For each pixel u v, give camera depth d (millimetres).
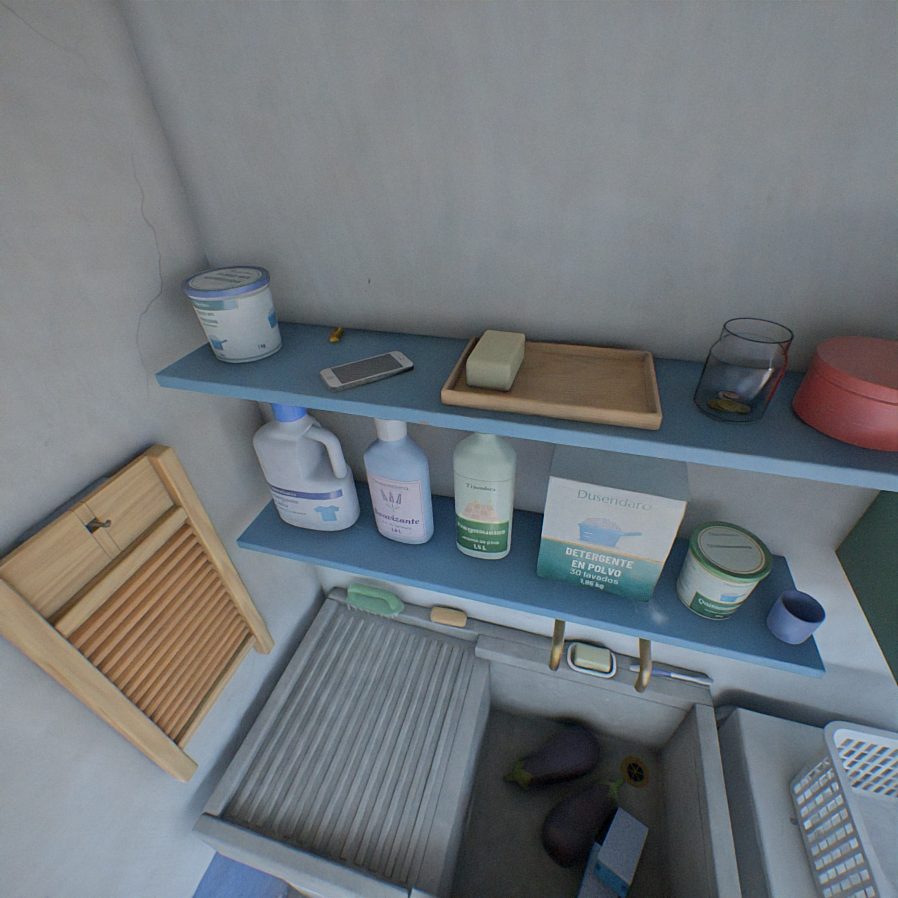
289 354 696
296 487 821
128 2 574
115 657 665
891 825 863
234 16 553
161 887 889
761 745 976
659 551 672
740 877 910
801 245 539
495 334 623
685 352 651
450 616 1186
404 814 917
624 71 489
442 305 707
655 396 540
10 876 612
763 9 436
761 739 985
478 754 1170
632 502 633
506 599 760
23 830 619
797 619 653
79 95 552
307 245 707
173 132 657
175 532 748
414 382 619
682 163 523
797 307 579
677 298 611
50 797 648
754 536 701
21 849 620
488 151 567
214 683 890
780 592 759
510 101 531
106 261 611
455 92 540
